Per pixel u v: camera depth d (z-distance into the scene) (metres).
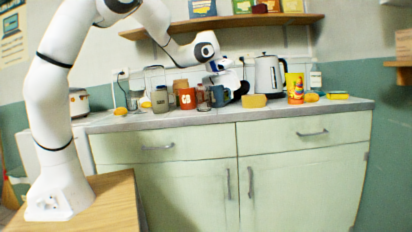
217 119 0.751
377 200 0.690
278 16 0.969
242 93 0.989
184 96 0.889
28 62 1.308
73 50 0.464
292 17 0.981
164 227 0.881
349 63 0.849
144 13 0.614
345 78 0.904
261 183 0.805
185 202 0.842
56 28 0.421
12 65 1.320
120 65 1.284
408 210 0.510
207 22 1.026
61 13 0.427
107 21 0.559
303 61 1.214
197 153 0.794
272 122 0.752
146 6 0.601
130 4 0.509
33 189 0.438
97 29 1.236
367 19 0.656
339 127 0.740
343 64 0.902
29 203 0.431
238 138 0.772
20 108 1.399
